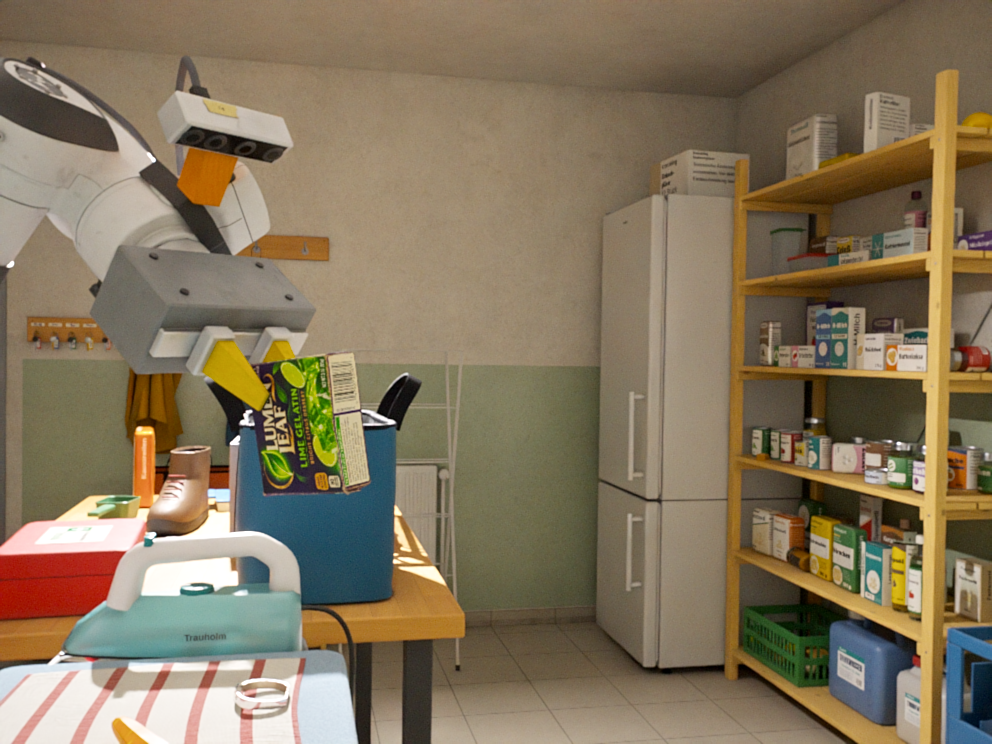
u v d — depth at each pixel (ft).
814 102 12.454
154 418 12.525
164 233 2.173
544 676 11.924
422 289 13.746
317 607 3.899
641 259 12.134
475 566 14.008
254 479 4.441
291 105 13.300
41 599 4.270
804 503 11.672
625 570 12.596
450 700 11.054
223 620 3.691
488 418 13.994
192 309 1.978
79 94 2.246
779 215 12.144
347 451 1.942
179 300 1.957
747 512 12.153
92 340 12.723
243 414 4.730
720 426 12.046
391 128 13.597
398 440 13.724
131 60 12.852
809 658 10.574
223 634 3.678
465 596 13.987
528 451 14.133
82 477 12.848
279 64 13.253
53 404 12.750
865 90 11.344
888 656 9.473
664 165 13.003
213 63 13.071
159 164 2.233
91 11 11.383
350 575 4.552
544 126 14.065
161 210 2.163
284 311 2.184
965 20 9.677
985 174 9.359
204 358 2.017
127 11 11.354
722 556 12.095
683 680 11.868
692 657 12.043
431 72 13.563
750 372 11.783
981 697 7.708
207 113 2.023
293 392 1.967
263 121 2.159
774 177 13.465
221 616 3.696
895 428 10.689
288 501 4.450
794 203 11.851
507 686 11.546
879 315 11.009
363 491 4.544
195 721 2.953
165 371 2.047
